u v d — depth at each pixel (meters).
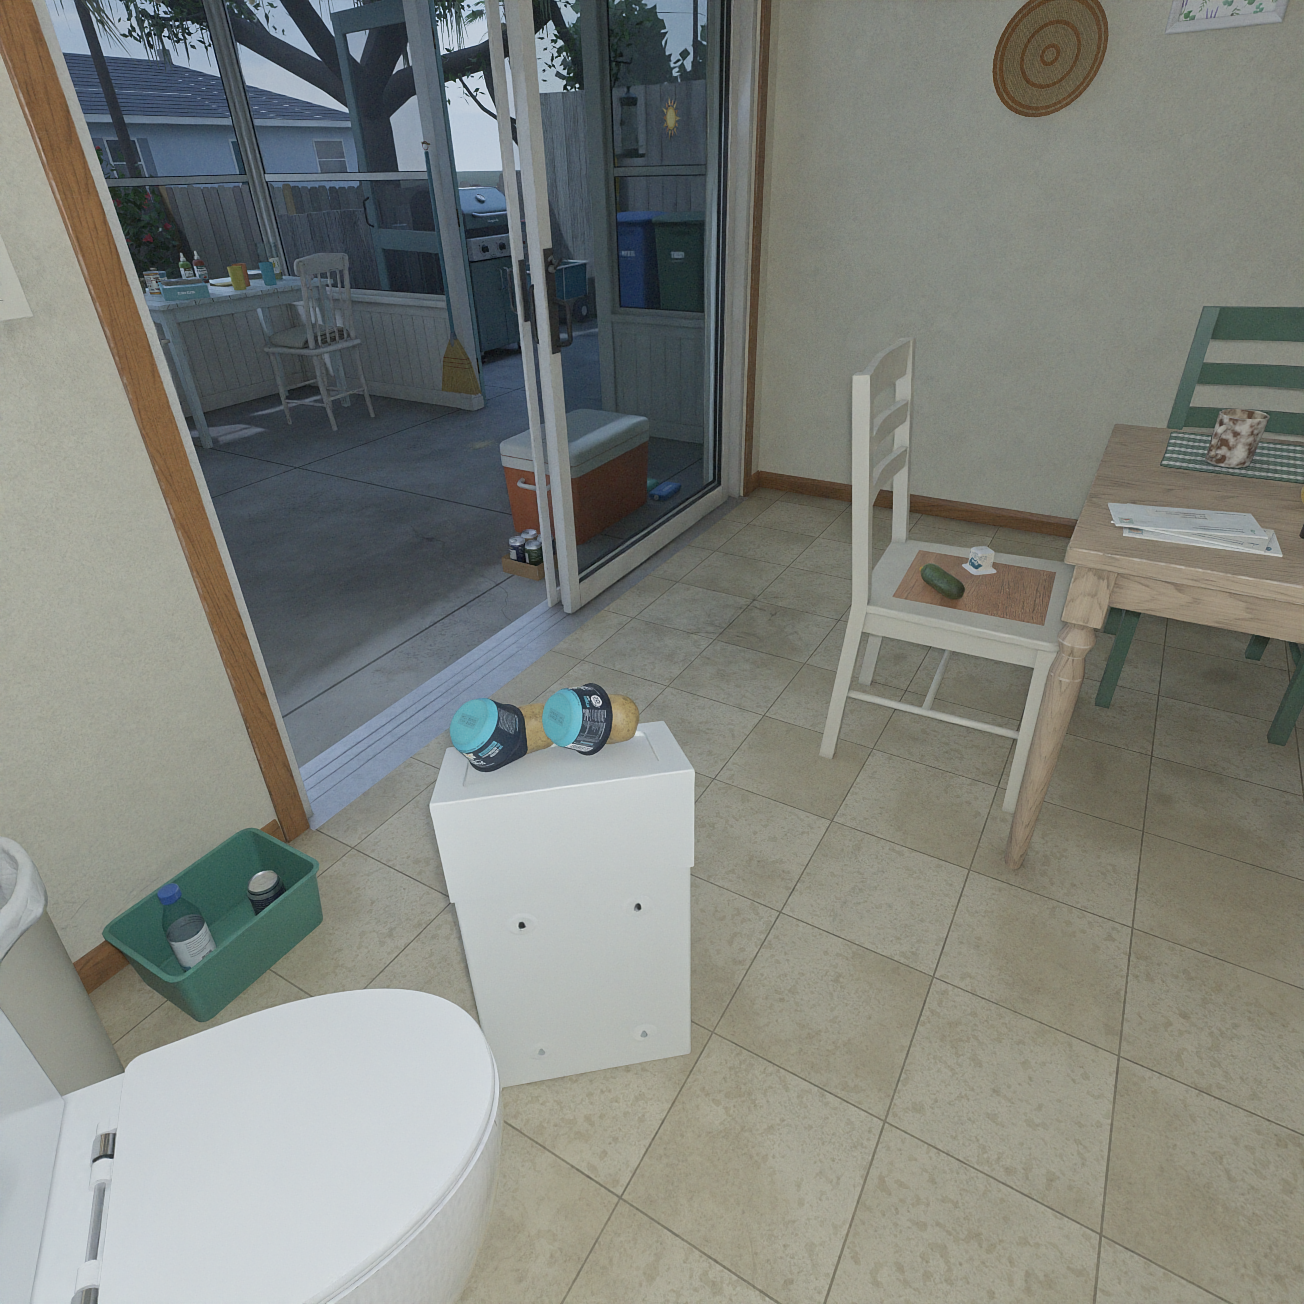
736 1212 1.198
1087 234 2.734
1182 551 1.329
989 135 2.748
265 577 3.093
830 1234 1.171
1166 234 2.631
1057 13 2.515
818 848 1.810
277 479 4.059
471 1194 0.893
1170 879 1.710
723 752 2.109
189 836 1.662
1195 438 1.811
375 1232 0.808
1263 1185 1.215
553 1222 1.194
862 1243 1.161
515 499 3.307
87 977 1.539
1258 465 1.652
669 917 1.218
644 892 1.181
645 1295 1.116
